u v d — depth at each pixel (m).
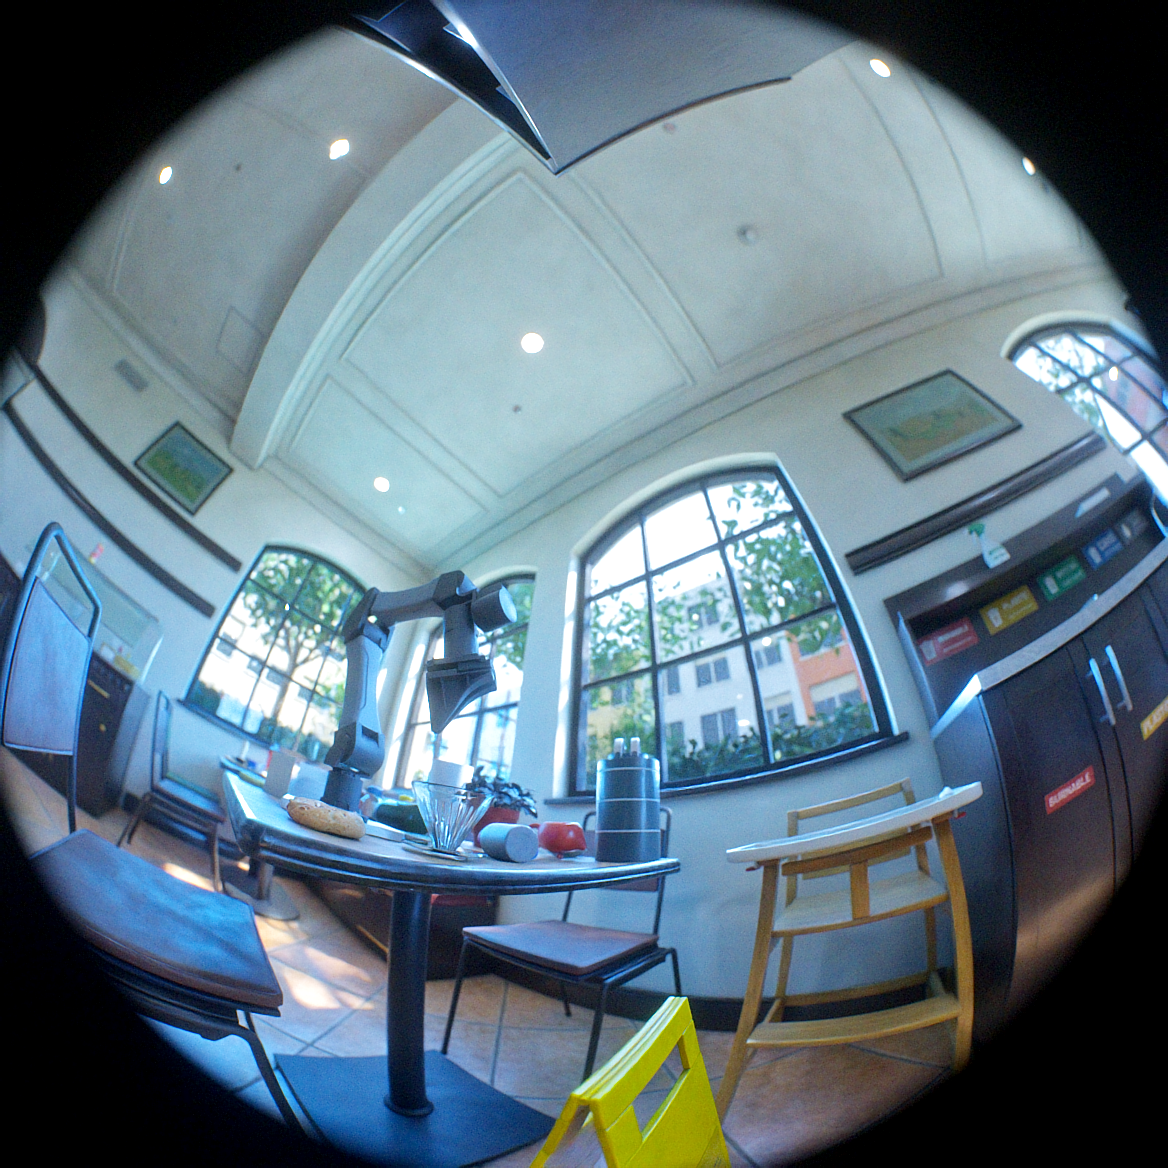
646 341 1.971
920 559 1.012
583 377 2.193
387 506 3.085
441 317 1.835
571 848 0.573
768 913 0.451
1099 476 0.401
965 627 0.771
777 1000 0.457
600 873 0.424
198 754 1.418
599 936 0.689
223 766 0.939
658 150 0.986
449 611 0.585
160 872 0.201
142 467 1.418
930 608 0.799
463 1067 0.325
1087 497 0.449
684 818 1.119
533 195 1.248
